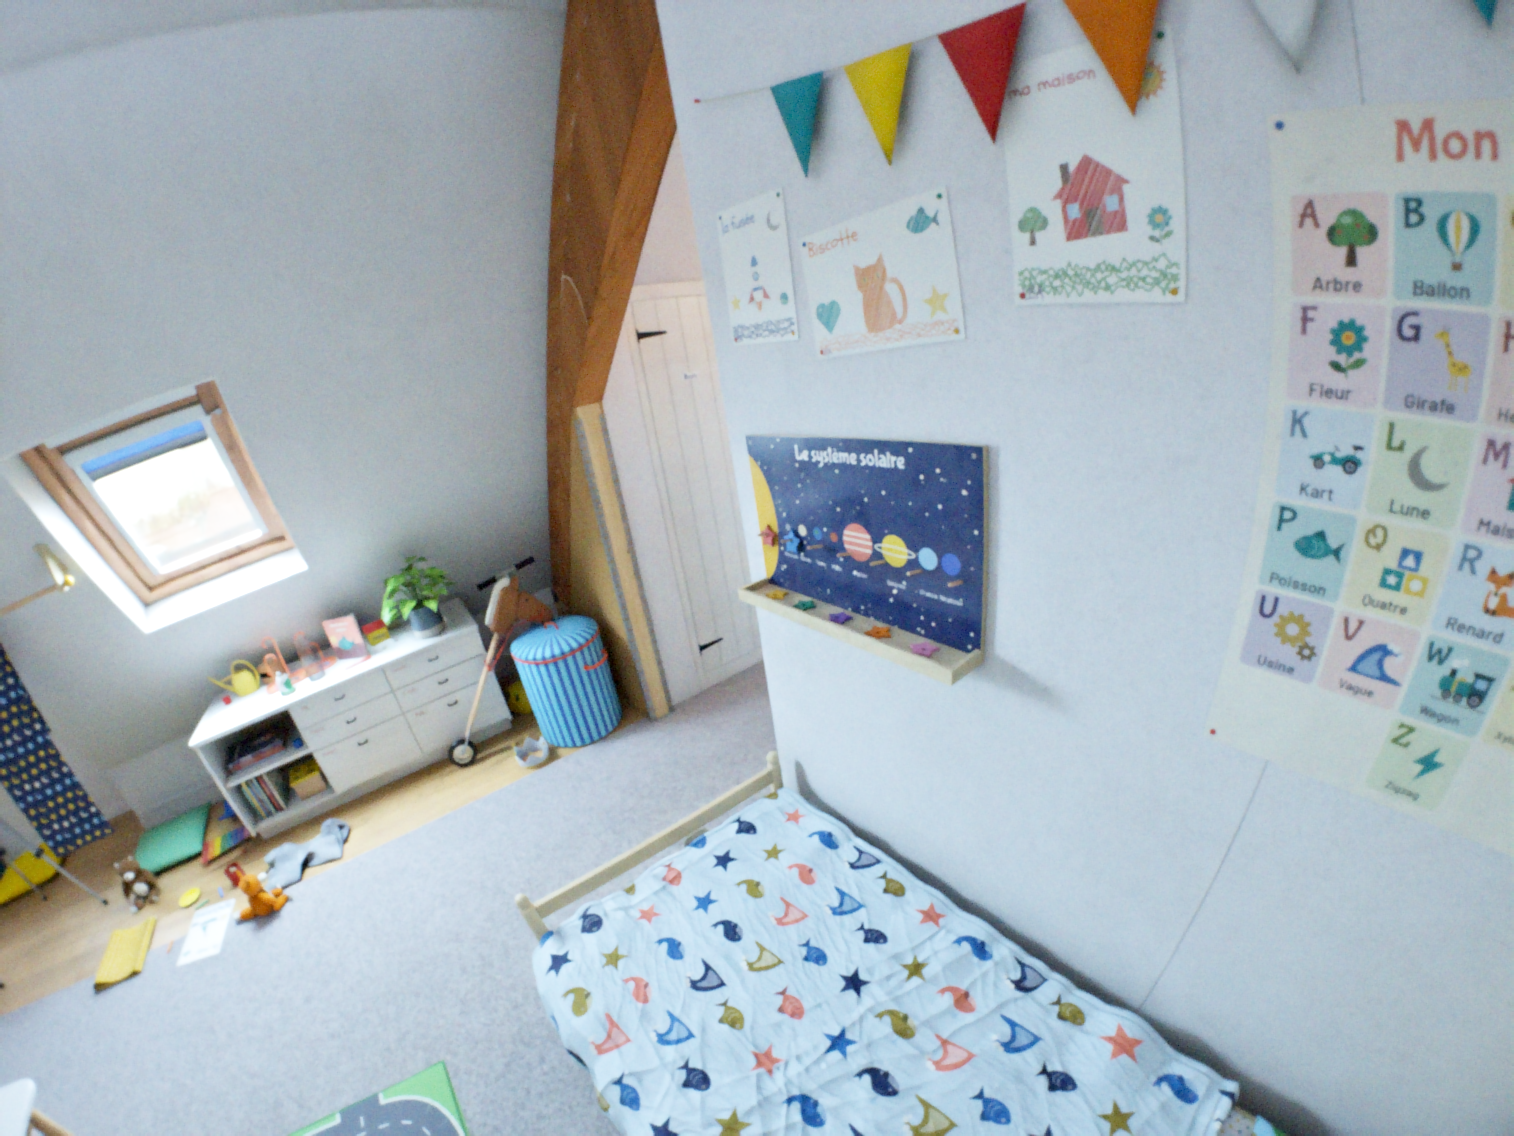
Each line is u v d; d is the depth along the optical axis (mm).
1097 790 764
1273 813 536
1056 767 818
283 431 1612
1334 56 235
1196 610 565
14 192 604
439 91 1116
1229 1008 632
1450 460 297
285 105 914
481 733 2621
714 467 2474
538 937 1197
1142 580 613
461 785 2324
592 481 2121
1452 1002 342
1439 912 362
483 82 1160
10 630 1257
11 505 1050
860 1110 724
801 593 1201
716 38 761
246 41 741
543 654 2283
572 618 2535
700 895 1192
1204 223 403
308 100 940
